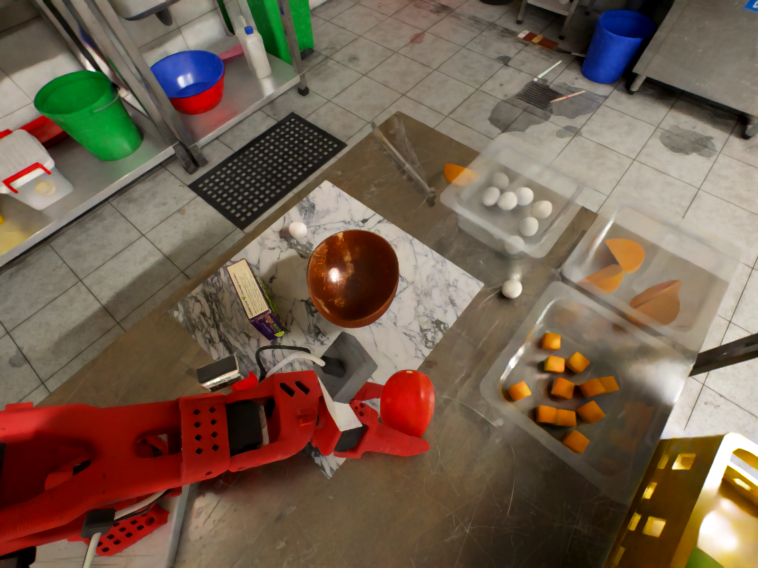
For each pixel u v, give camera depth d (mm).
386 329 457
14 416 180
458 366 434
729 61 1532
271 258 514
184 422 221
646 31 1810
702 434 1111
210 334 461
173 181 1685
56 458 229
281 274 501
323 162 1713
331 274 474
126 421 208
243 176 1682
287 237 531
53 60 1572
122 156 1515
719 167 1634
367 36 2232
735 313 1297
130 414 212
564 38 2154
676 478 507
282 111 1908
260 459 242
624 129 1771
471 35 2205
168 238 1527
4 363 1281
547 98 1895
